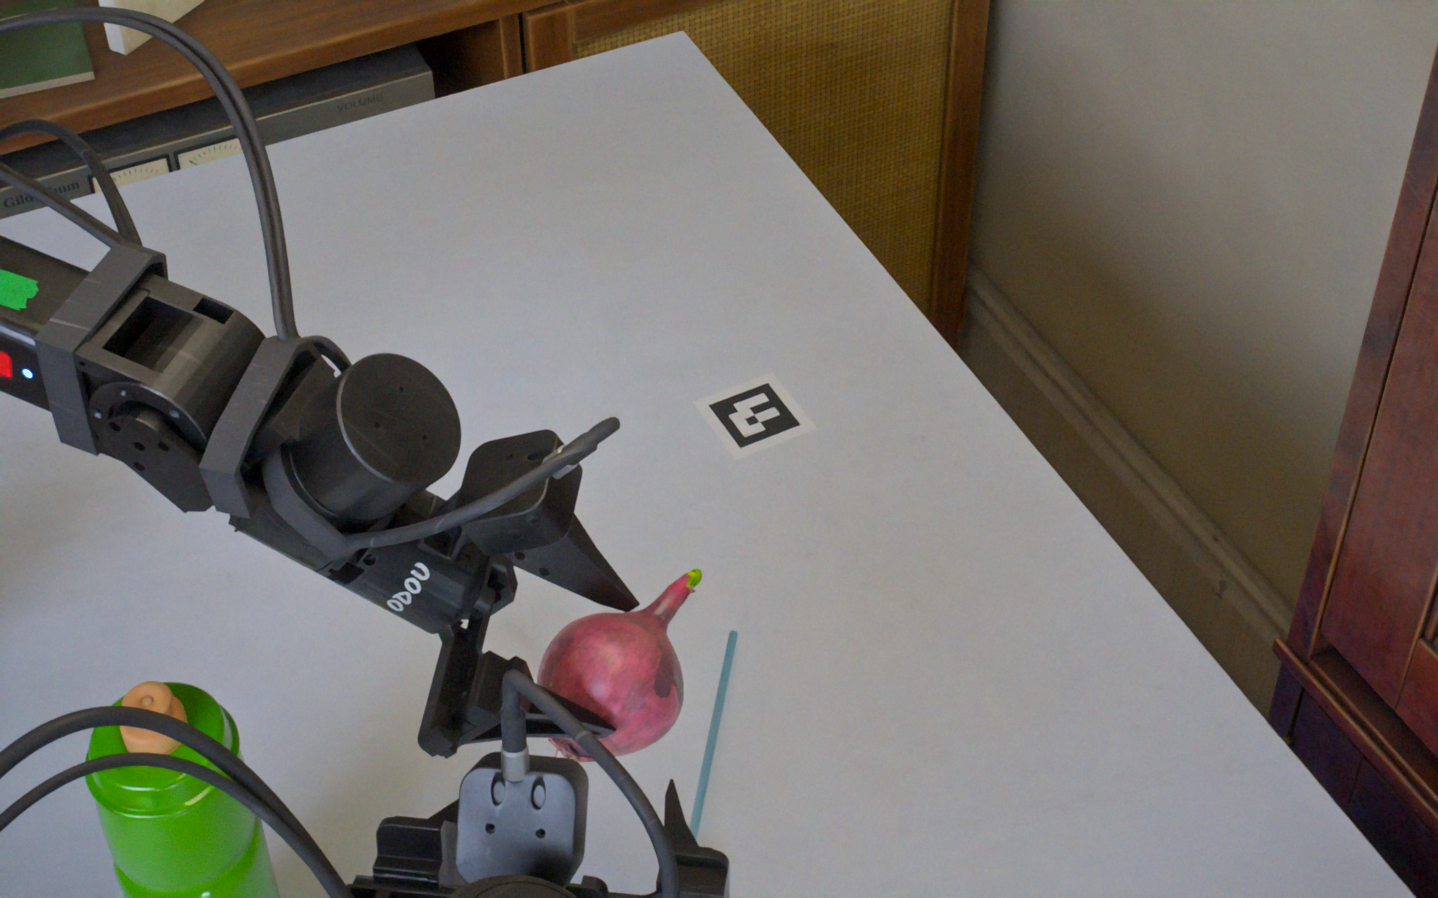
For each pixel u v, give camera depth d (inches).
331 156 66.53
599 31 79.89
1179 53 81.44
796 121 88.01
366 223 63.85
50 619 51.64
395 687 49.96
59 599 52.15
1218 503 88.54
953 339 100.91
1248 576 87.47
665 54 70.98
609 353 59.21
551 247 62.92
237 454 34.82
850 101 88.83
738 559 53.11
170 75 72.90
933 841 46.55
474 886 30.05
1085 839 46.58
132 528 54.01
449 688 36.85
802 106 87.67
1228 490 87.51
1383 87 70.95
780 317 60.39
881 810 47.20
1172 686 49.91
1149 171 85.89
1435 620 46.90
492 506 33.65
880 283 61.56
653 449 56.20
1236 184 80.50
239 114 37.50
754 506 54.55
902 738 48.75
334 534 35.11
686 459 55.90
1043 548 53.37
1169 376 89.17
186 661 50.60
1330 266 76.57
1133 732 48.86
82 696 49.78
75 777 25.28
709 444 56.35
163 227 63.73
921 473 55.47
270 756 48.41
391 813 47.18
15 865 46.15
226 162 66.30
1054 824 46.89
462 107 68.60
